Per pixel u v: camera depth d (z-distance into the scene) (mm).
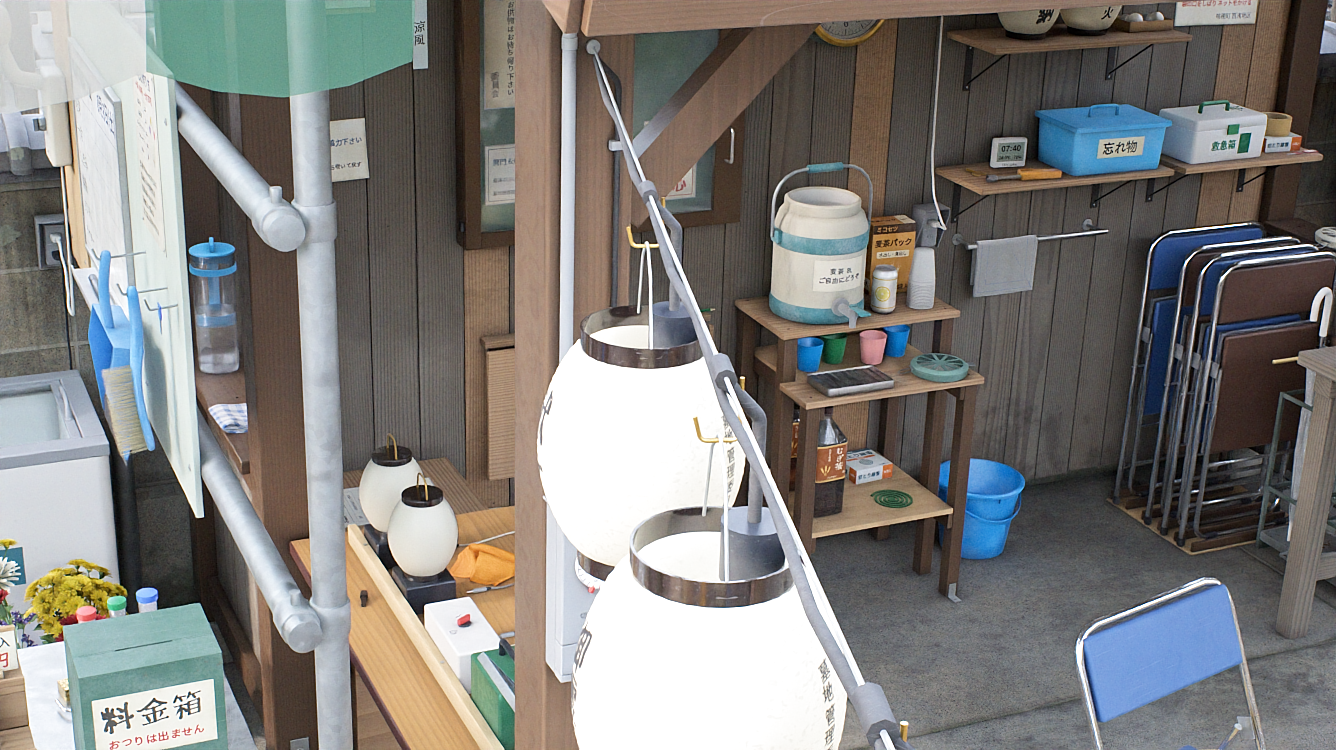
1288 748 4590
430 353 4818
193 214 4396
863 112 5095
